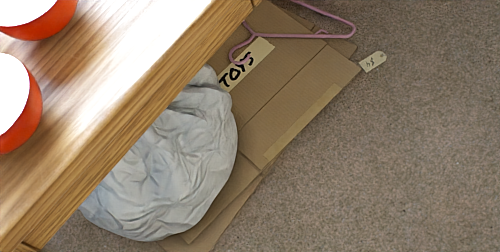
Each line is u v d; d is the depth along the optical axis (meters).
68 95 0.568
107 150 0.656
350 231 1.227
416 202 1.224
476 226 1.180
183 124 1.110
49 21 0.553
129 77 0.562
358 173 1.275
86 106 0.558
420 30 1.389
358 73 1.375
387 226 1.216
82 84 0.570
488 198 1.198
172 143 1.109
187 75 0.699
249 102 1.385
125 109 0.561
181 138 1.125
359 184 1.265
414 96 1.323
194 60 0.694
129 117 0.572
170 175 1.098
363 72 1.374
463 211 1.198
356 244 1.214
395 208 1.228
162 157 1.082
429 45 1.368
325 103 1.344
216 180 1.241
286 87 1.382
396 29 1.403
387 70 1.363
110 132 0.562
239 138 1.352
